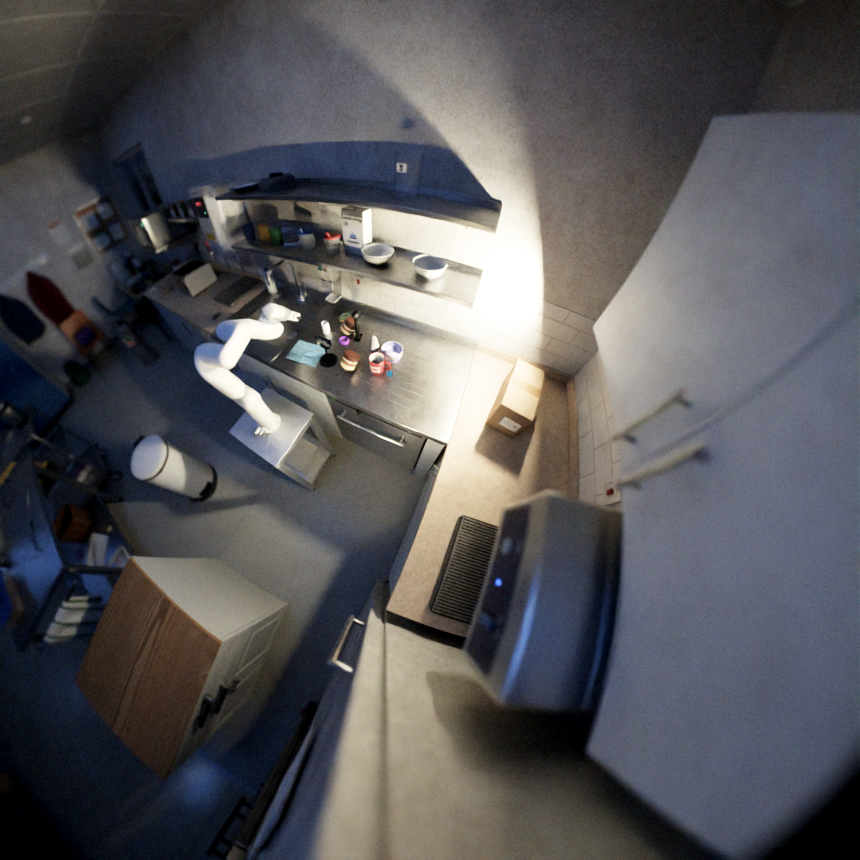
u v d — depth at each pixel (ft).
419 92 1.927
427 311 4.306
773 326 0.363
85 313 5.688
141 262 7.407
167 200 4.725
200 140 3.083
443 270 3.025
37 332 3.753
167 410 5.862
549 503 1.121
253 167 3.318
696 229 0.805
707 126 0.849
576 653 0.574
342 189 2.851
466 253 3.251
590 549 0.924
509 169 2.241
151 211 4.152
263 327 3.048
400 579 2.071
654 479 0.819
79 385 5.599
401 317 4.605
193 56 1.745
